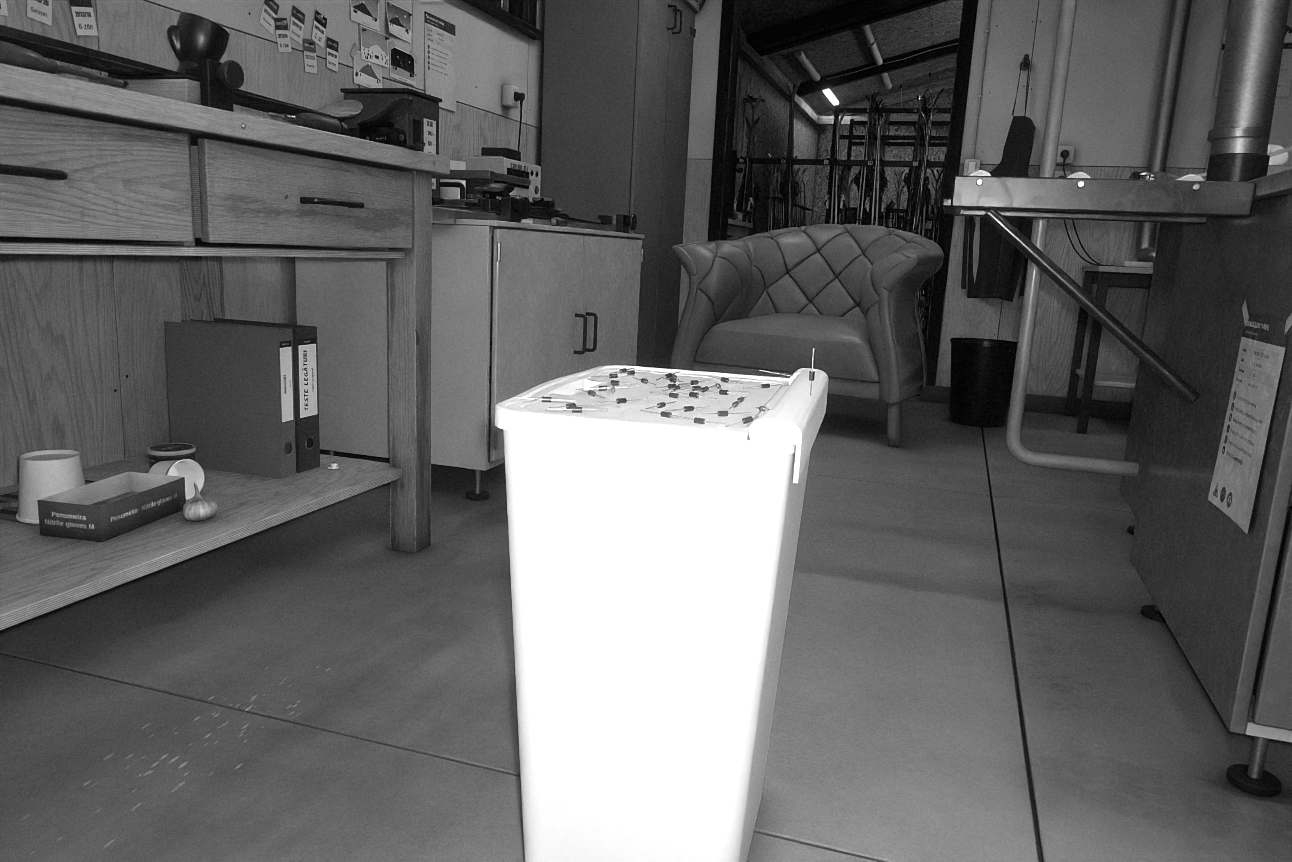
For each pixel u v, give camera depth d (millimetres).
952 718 1519
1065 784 1341
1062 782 1346
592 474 872
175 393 2051
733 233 5766
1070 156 4549
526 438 880
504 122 3828
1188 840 1222
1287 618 1243
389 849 1126
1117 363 4684
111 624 1718
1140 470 2451
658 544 873
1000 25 4585
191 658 1599
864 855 1161
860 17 7301
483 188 2787
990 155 4700
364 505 2554
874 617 1933
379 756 1326
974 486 3121
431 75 3275
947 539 2505
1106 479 3324
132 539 1579
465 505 2602
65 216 1243
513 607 940
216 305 2288
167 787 1228
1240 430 1398
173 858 1091
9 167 1124
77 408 2083
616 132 4004
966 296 4850
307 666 1590
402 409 2126
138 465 2066
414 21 3150
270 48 2528
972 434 4078
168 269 2282
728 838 936
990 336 4848
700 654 889
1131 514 2859
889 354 3620
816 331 3846
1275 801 1324
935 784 1324
